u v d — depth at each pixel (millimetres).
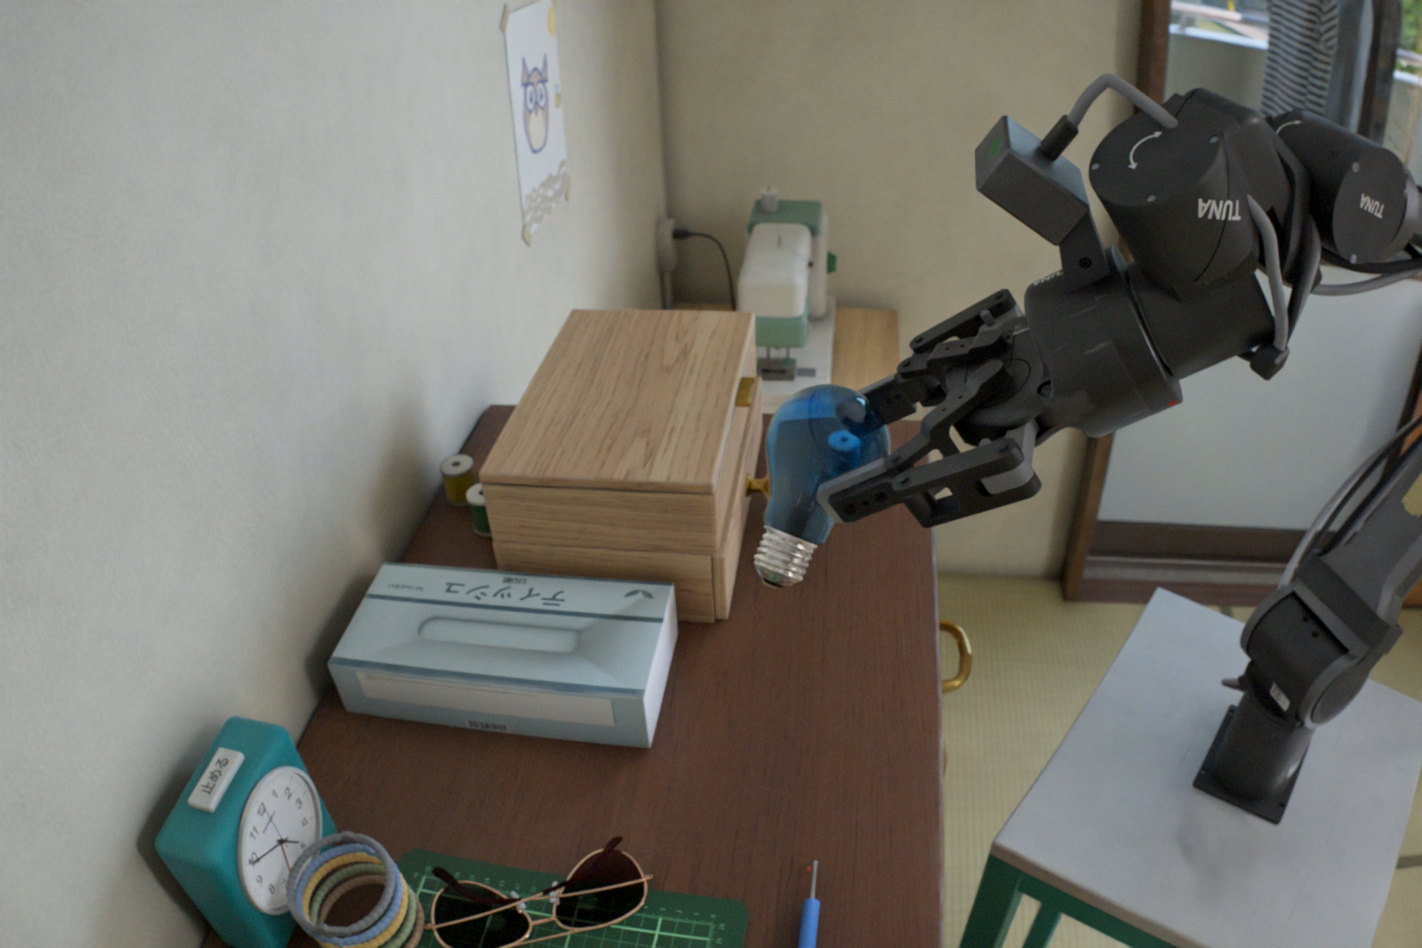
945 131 1797
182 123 494
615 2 1441
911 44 1706
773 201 1699
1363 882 562
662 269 1918
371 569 799
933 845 590
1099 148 361
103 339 452
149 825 494
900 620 758
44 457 412
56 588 424
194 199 519
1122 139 355
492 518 734
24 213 377
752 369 905
